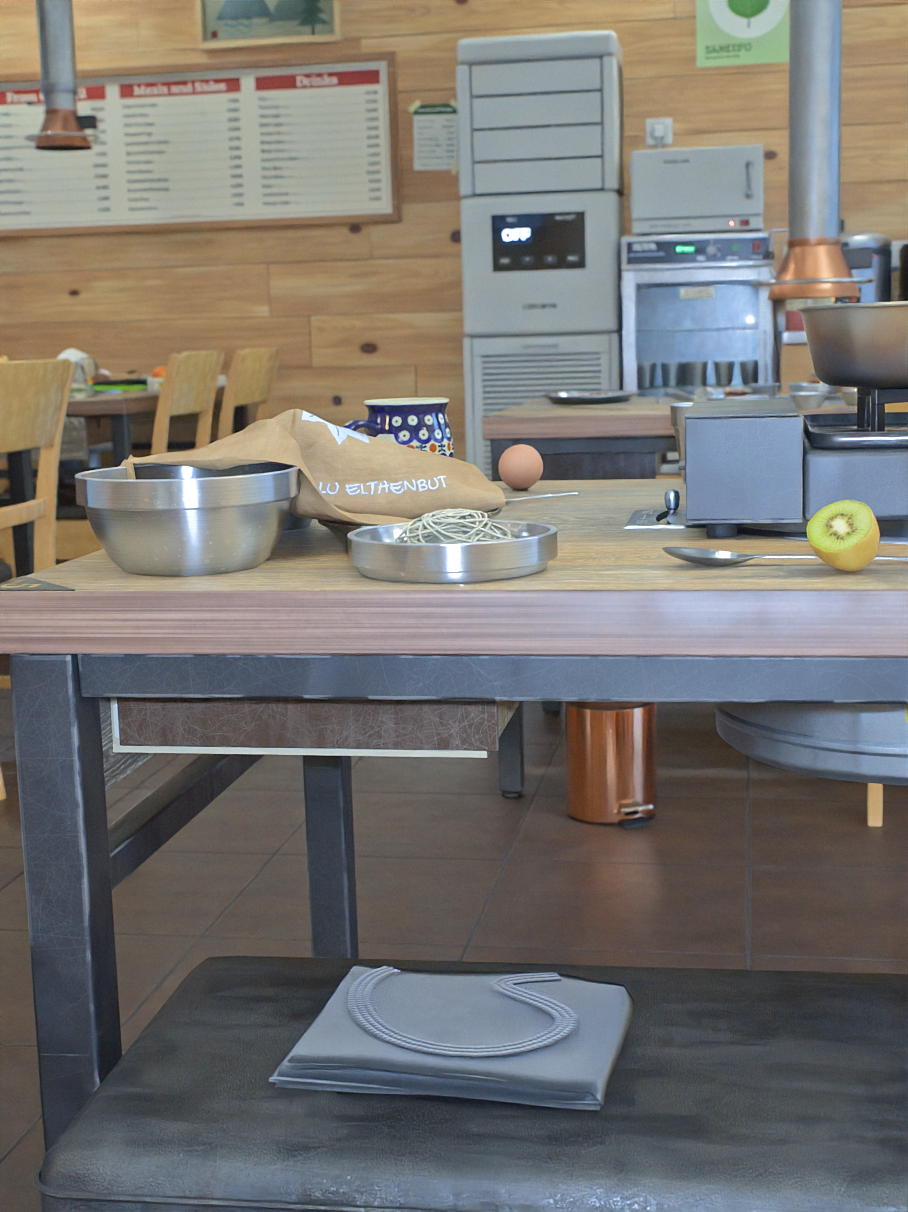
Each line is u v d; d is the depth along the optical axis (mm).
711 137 5457
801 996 1098
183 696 1063
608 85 5184
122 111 5762
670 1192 871
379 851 2886
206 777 1353
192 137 5735
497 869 2770
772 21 5364
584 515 1397
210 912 2603
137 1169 913
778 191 5449
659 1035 1045
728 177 5111
